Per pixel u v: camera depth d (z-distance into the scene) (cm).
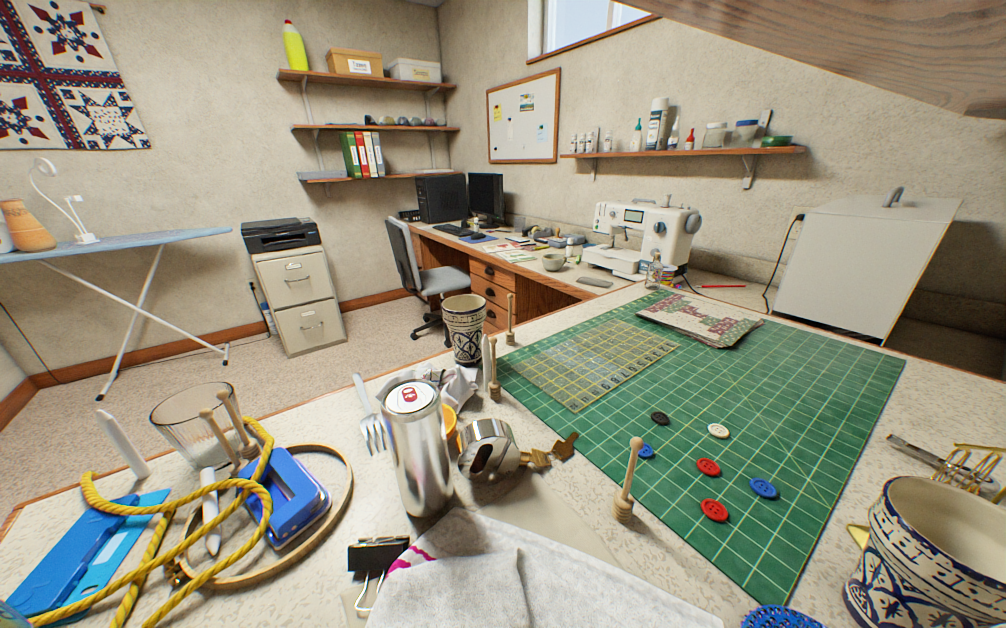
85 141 186.4
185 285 233.2
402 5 249.3
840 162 106.4
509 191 249.5
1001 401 48.8
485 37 225.8
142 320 226.7
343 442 45.5
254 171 233.4
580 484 38.6
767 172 122.1
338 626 27.5
